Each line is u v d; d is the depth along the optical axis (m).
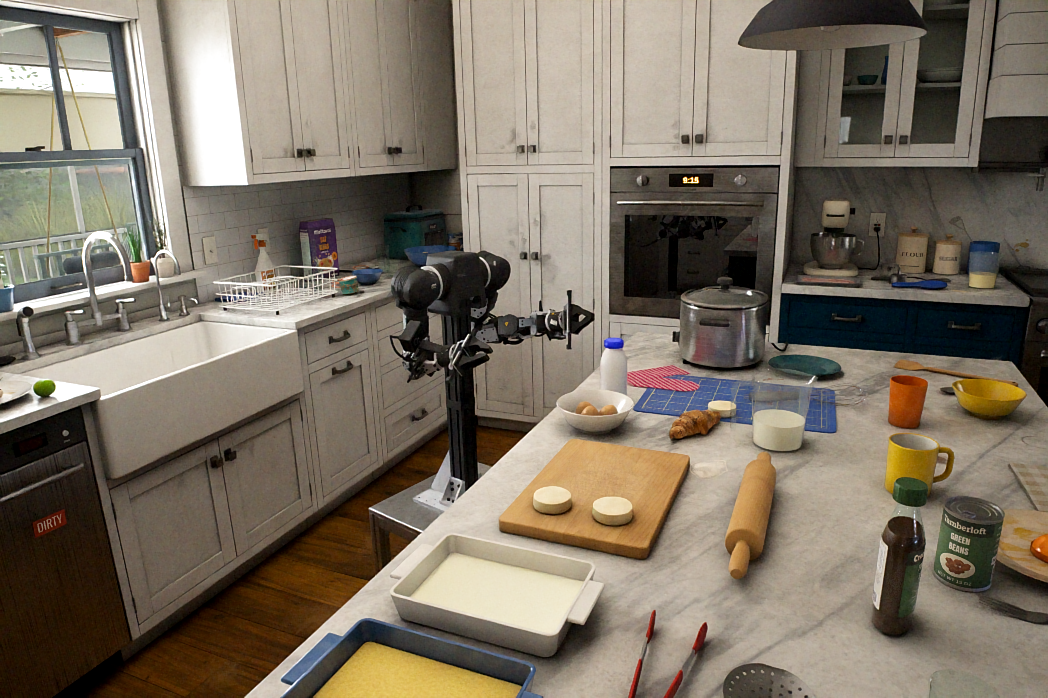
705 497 1.251
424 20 3.824
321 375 2.874
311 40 3.037
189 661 2.190
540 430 1.570
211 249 3.049
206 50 2.681
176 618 2.369
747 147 3.049
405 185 4.410
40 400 1.844
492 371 3.862
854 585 0.985
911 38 1.487
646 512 1.162
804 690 0.786
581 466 1.337
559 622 0.904
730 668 0.836
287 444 2.730
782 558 1.058
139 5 2.609
